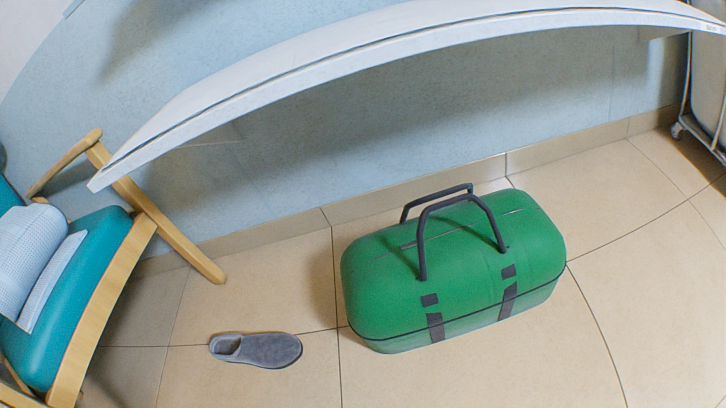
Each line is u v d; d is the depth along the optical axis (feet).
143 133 1.280
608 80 1.901
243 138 2.461
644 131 2.218
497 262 1.486
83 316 1.569
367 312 1.654
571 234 2.005
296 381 2.073
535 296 1.612
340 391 1.906
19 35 1.357
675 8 0.503
